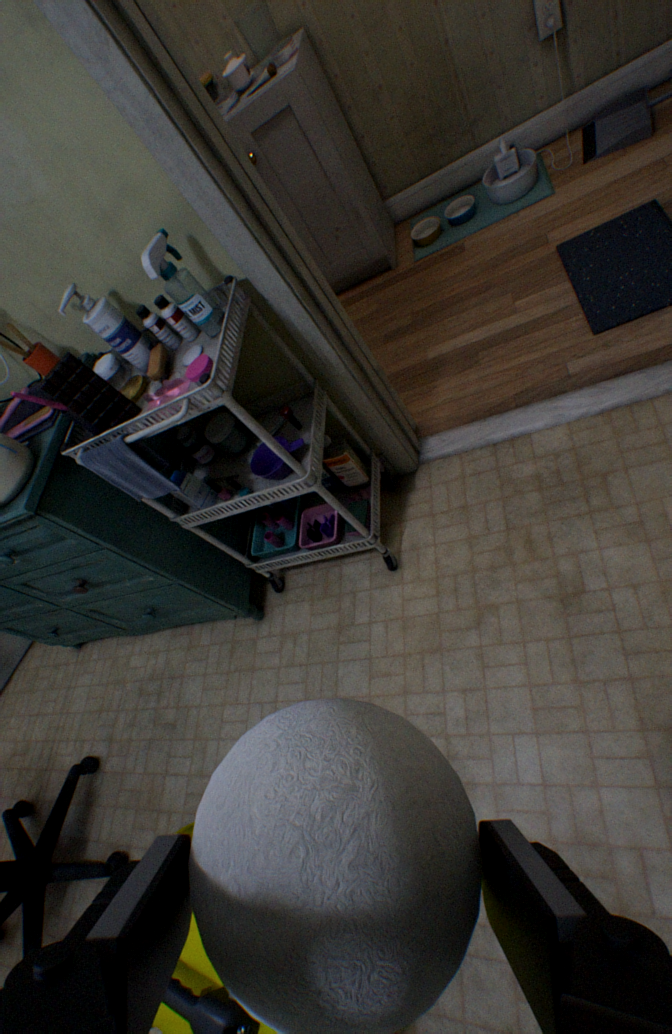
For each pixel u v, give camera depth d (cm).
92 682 190.5
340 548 139.0
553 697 106.9
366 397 128.2
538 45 169.5
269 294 102.1
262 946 8.5
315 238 198.7
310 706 11.7
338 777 9.5
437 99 184.1
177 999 73.5
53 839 154.0
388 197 215.5
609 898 87.8
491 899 10.6
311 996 8.3
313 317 108.6
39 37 69.1
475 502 138.8
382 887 8.5
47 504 101.9
